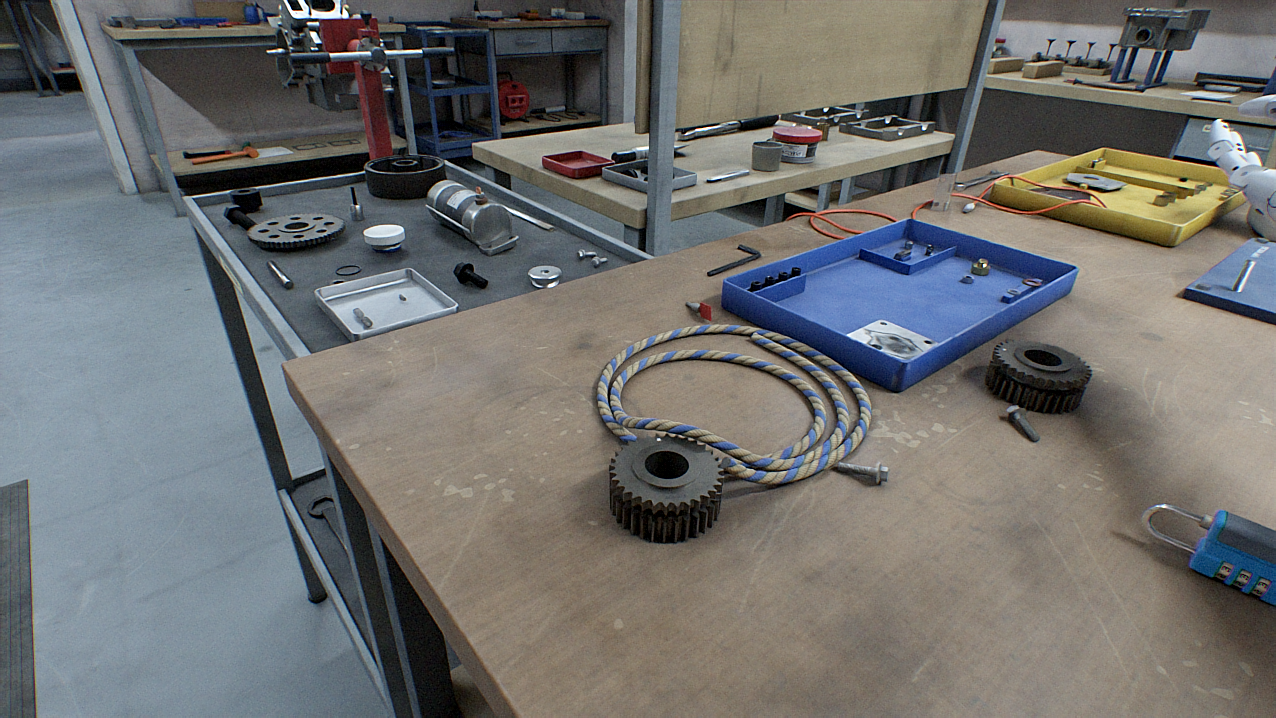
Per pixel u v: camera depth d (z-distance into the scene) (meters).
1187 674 0.316
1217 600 0.355
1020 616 0.343
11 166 4.362
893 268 0.743
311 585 1.401
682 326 0.618
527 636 0.325
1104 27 2.603
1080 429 0.489
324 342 0.657
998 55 2.755
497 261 0.852
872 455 0.456
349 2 4.210
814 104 1.072
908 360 0.511
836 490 0.424
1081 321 0.648
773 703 0.298
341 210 1.016
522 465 0.438
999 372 0.526
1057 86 2.229
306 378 0.524
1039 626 0.338
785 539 0.386
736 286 0.627
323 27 2.063
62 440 1.887
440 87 4.246
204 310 2.616
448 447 0.453
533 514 0.399
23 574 1.468
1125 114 2.633
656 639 0.326
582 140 1.300
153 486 1.730
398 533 0.383
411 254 0.866
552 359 0.559
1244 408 0.519
